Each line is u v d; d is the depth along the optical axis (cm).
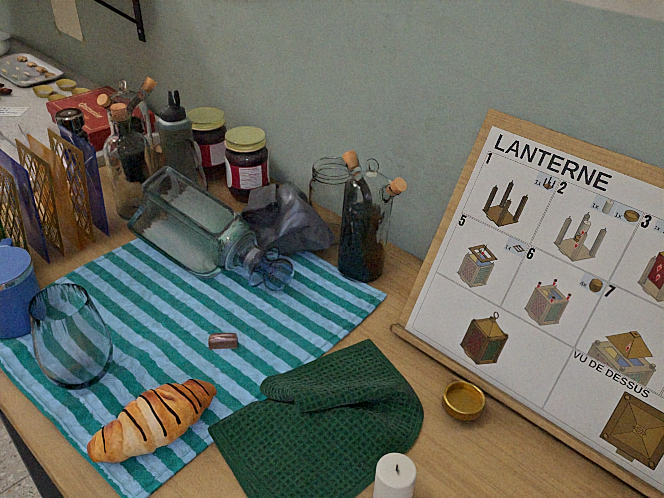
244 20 104.9
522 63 72.1
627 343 66.0
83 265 94.8
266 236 95.4
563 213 70.2
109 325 84.0
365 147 97.4
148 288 90.6
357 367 78.8
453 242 78.8
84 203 96.0
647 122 64.8
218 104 122.2
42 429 70.3
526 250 72.9
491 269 75.6
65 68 165.2
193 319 85.4
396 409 73.3
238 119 119.5
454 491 65.2
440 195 90.5
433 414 73.5
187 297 89.2
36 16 168.2
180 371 77.6
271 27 100.8
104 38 144.9
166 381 76.2
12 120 137.7
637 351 65.4
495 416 73.5
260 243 93.7
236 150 103.9
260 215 94.6
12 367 77.0
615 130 67.6
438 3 76.6
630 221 65.8
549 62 69.6
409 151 91.1
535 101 73.0
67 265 95.2
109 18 138.8
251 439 69.2
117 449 64.7
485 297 76.1
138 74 140.6
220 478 65.8
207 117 111.3
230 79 115.5
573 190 69.5
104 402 72.7
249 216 97.2
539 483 66.2
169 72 130.3
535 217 72.2
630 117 65.8
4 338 81.3
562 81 69.5
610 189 67.1
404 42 83.0
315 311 87.5
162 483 64.9
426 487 65.5
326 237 97.2
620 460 66.4
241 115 118.2
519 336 73.4
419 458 68.5
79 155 90.9
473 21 74.2
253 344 81.8
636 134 66.2
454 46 77.7
